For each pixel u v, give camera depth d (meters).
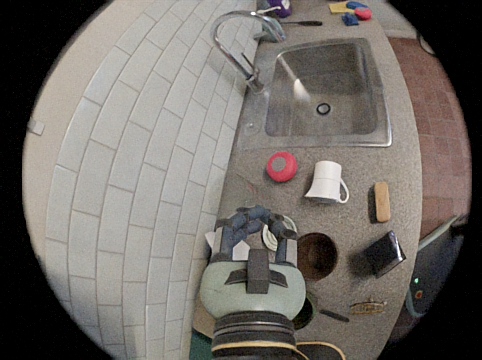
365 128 0.658
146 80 0.431
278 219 0.249
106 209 0.369
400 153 0.426
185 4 0.471
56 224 0.257
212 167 0.654
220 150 0.682
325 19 0.691
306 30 0.729
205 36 0.574
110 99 0.357
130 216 0.423
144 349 0.382
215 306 0.130
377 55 0.517
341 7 0.654
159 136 0.485
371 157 0.472
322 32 0.677
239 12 0.396
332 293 0.423
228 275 0.146
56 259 0.242
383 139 0.460
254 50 0.830
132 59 0.381
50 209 0.247
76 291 0.267
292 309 0.130
